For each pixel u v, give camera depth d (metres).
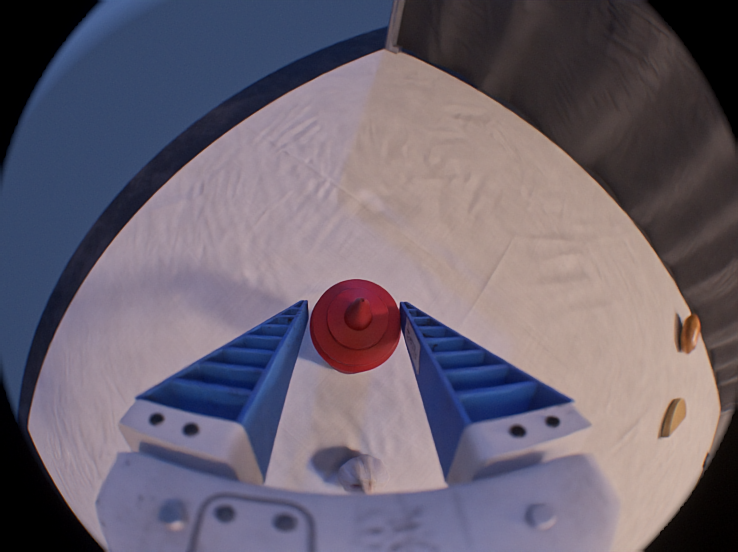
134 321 0.285
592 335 0.348
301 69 1.637
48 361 0.220
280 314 0.136
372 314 0.146
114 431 0.223
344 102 0.455
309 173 0.388
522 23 0.334
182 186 0.362
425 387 0.100
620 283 0.391
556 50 0.341
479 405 0.075
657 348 0.354
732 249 0.207
